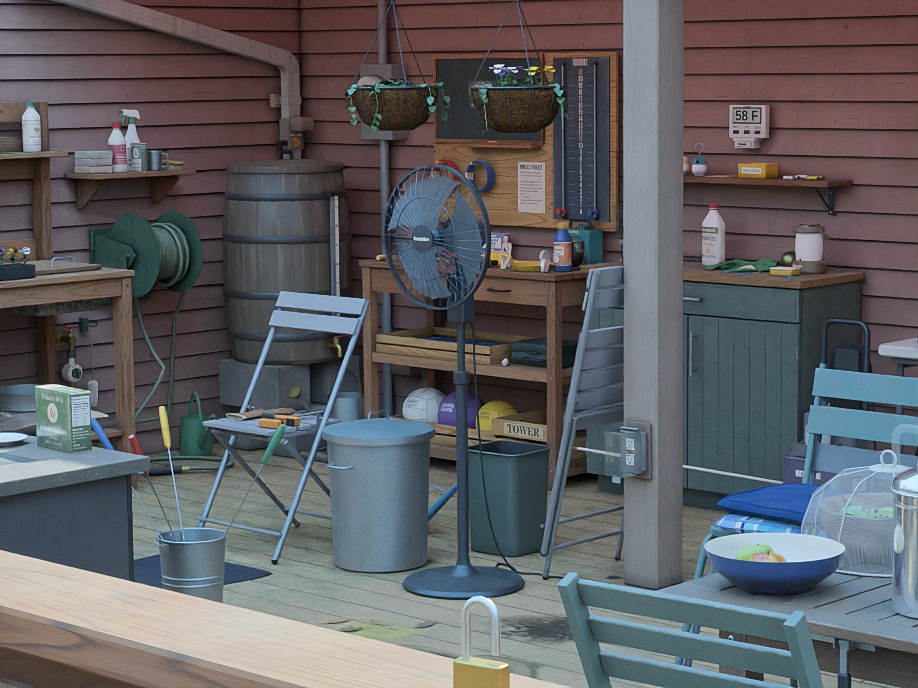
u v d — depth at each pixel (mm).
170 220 9464
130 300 8854
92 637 1734
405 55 9787
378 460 7356
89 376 9511
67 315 9395
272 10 10104
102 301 9488
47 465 6003
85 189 9324
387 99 7686
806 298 8011
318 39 10150
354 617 6842
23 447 6290
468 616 1517
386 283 9350
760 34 8479
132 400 8902
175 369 9849
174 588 6560
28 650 1794
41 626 1779
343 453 7394
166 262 9299
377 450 7350
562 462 7173
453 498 8690
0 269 8424
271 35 10109
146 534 8083
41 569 1949
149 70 9609
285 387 9576
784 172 8464
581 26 9087
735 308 8175
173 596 1845
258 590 7205
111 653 1719
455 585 7114
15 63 9111
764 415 8133
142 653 1692
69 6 9289
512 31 9343
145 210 9655
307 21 10184
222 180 9960
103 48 9420
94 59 9401
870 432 5661
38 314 8698
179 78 9744
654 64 6939
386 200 9870
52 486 5889
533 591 7150
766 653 3408
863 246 8263
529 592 7137
